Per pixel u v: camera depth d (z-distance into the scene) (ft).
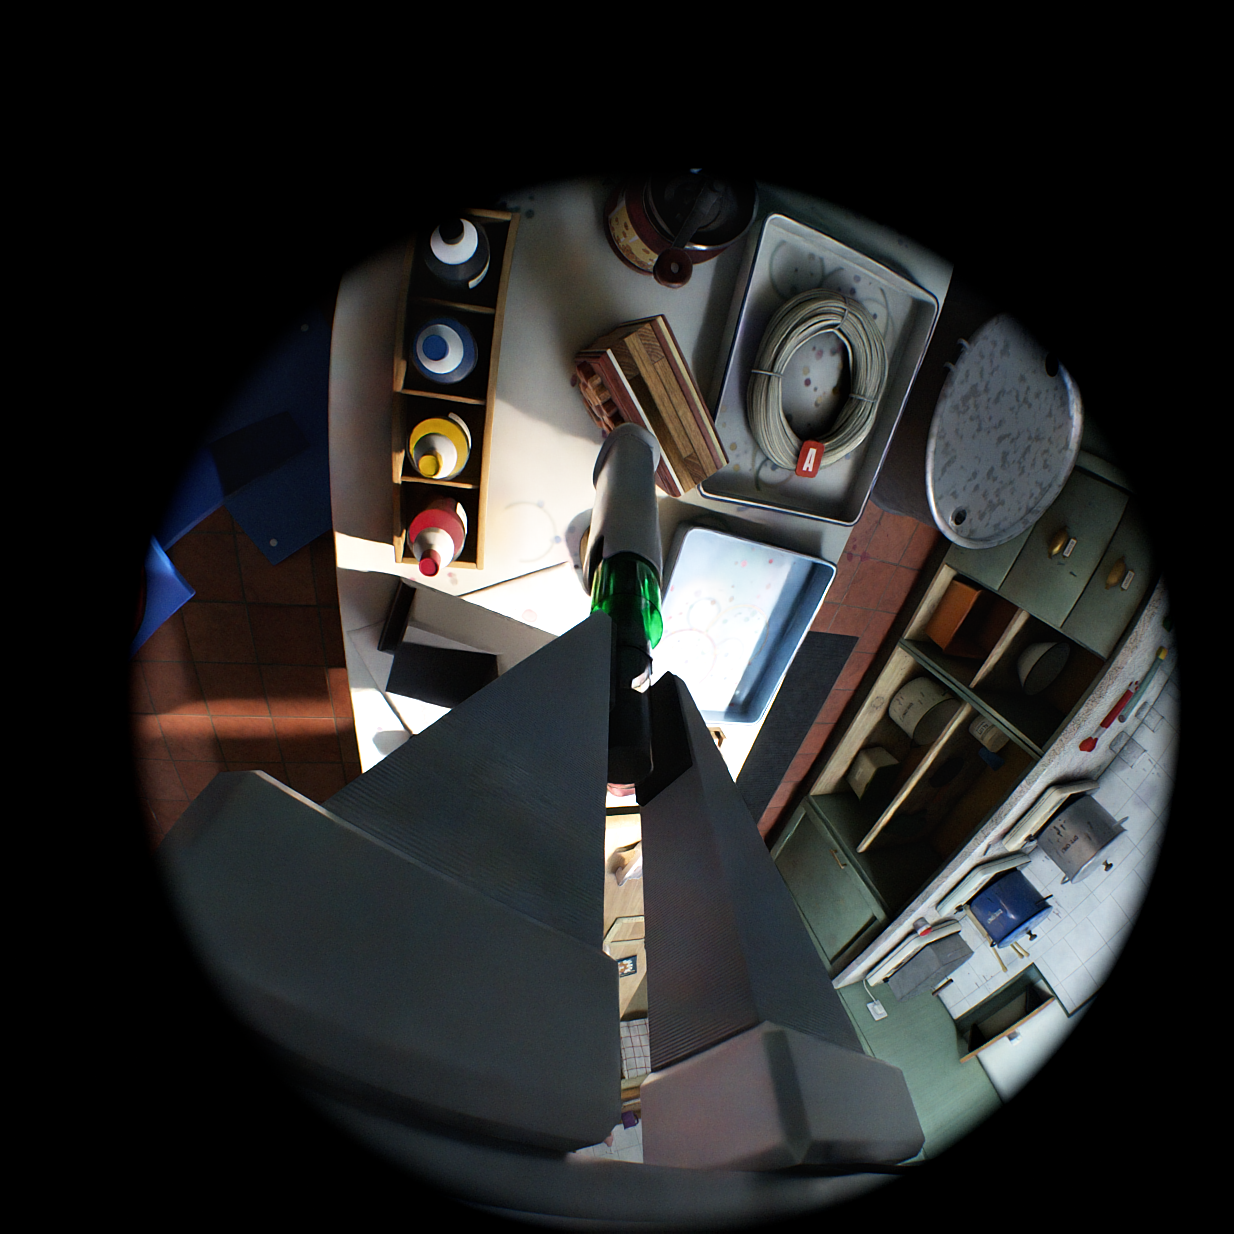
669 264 0.929
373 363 1.310
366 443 1.444
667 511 1.924
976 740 6.211
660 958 0.180
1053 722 5.377
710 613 2.285
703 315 1.511
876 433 1.928
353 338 1.244
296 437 3.117
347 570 1.669
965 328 2.136
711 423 1.326
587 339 1.463
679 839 0.216
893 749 7.987
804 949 0.187
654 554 0.409
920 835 7.593
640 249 1.184
